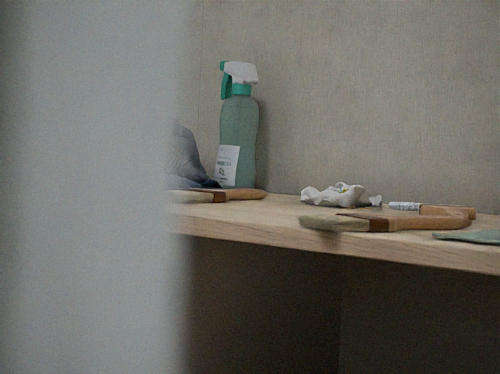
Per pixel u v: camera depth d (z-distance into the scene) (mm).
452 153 1891
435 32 1907
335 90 2021
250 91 2056
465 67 1876
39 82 107
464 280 1857
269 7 2103
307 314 1921
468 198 1875
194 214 1568
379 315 1949
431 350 1893
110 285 115
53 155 109
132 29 115
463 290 1858
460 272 1861
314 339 1940
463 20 1877
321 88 2038
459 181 1884
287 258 1870
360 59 1991
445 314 1877
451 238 1412
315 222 1431
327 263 1954
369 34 1980
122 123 115
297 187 2070
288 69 2079
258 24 2118
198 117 2203
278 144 2094
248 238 1499
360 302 1971
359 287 1972
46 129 108
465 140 1877
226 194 1800
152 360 121
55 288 110
